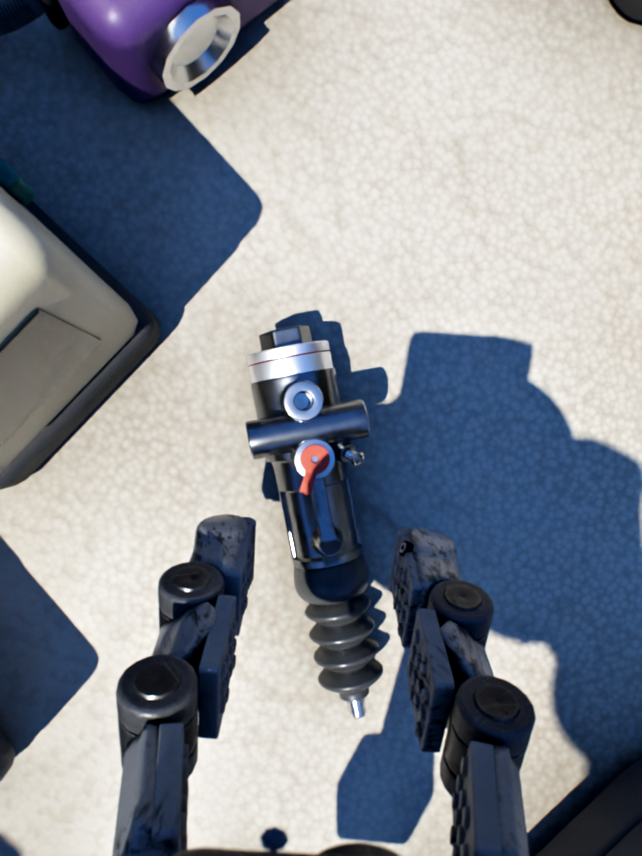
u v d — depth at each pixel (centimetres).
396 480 20.2
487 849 8.6
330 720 20.2
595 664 20.9
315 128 19.6
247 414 19.7
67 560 19.3
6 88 18.8
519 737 10.2
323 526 17.4
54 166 19.0
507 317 20.3
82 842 19.6
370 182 19.8
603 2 20.3
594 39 20.3
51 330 11.9
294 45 19.5
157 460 19.5
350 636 18.2
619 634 21.0
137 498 19.5
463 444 20.3
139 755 9.5
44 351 12.5
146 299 19.3
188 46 17.3
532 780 20.8
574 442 20.7
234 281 19.6
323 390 17.6
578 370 20.6
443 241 20.1
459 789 10.1
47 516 19.3
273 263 19.6
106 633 19.5
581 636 20.9
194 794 19.9
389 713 20.4
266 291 19.6
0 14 17.1
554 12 20.2
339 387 19.9
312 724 20.2
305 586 18.1
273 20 19.4
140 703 10.1
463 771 10.0
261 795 20.1
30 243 9.8
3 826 19.4
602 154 20.5
